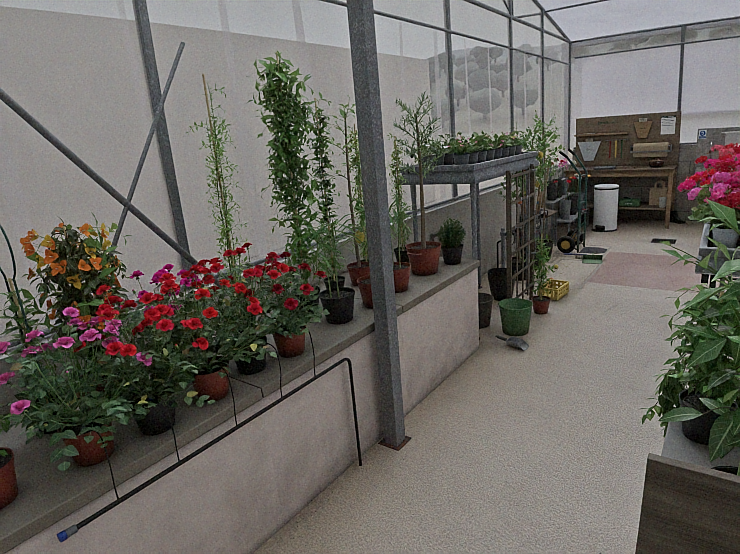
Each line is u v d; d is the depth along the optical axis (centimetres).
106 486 147.2
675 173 743.0
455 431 276.0
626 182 795.7
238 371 212.9
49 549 135.8
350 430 251.2
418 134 314.7
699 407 126.8
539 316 430.2
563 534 198.0
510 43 591.3
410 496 228.6
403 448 265.1
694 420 125.2
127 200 214.4
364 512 221.1
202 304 190.0
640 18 690.3
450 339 335.6
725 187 221.3
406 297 290.9
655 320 398.4
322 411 231.3
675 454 123.5
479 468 243.5
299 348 222.7
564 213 691.4
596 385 309.3
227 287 198.0
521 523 206.1
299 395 217.1
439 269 343.8
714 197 217.5
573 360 345.0
